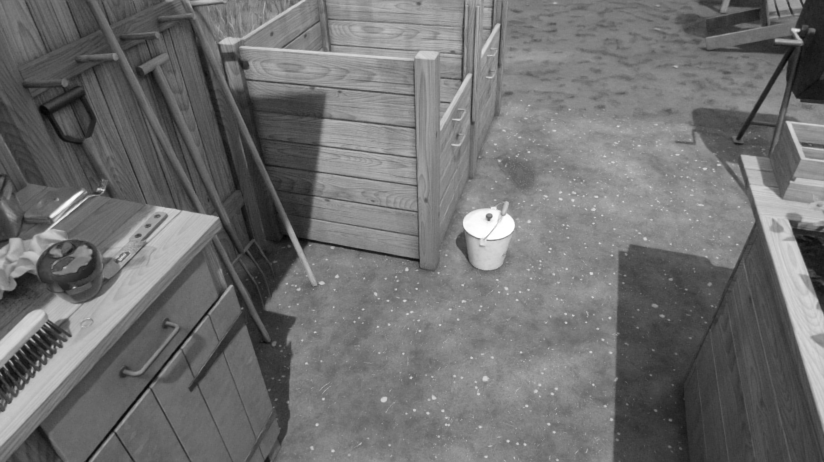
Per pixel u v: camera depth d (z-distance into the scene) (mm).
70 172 1449
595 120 3333
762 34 3943
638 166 2899
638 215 2562
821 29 2289
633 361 1902
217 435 1291
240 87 2053
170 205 1848
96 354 881
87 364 866
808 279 1145
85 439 899
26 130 1285
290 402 1833
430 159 1980
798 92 2430
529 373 1883
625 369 1877
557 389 1827
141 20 1565
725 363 1443
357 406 1810
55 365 847
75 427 875
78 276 901
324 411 1800
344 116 2015
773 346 1166
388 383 1877
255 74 2026
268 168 2292
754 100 3464
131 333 964
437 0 2396
